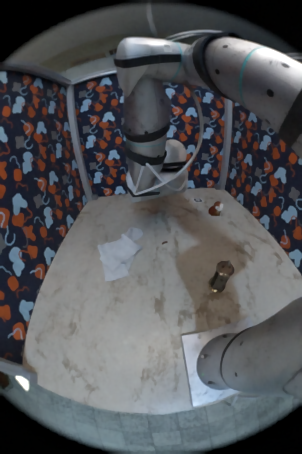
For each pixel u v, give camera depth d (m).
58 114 0.456
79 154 0.728
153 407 0.126
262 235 0.553
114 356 0.241
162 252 0.523
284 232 0.455
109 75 0.452
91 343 0.262
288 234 0.430
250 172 0.643
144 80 0.143
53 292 0.378
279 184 0.449
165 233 0.610
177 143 0.395
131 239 0.550
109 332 0.294
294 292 0.300
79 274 0.449
